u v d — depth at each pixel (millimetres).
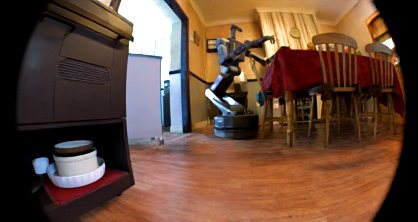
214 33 3196
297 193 380
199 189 501
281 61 903
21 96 96
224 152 1007
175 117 2142
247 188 482
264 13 2520
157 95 1278
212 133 1953
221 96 1901
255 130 1428
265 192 434
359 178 304
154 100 1259
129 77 1111
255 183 513
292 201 344
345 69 702
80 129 523
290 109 953
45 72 156
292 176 512
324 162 562
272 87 913
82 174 267
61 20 149
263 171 618
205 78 3082
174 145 1289
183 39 2092
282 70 862
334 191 311
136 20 2643
